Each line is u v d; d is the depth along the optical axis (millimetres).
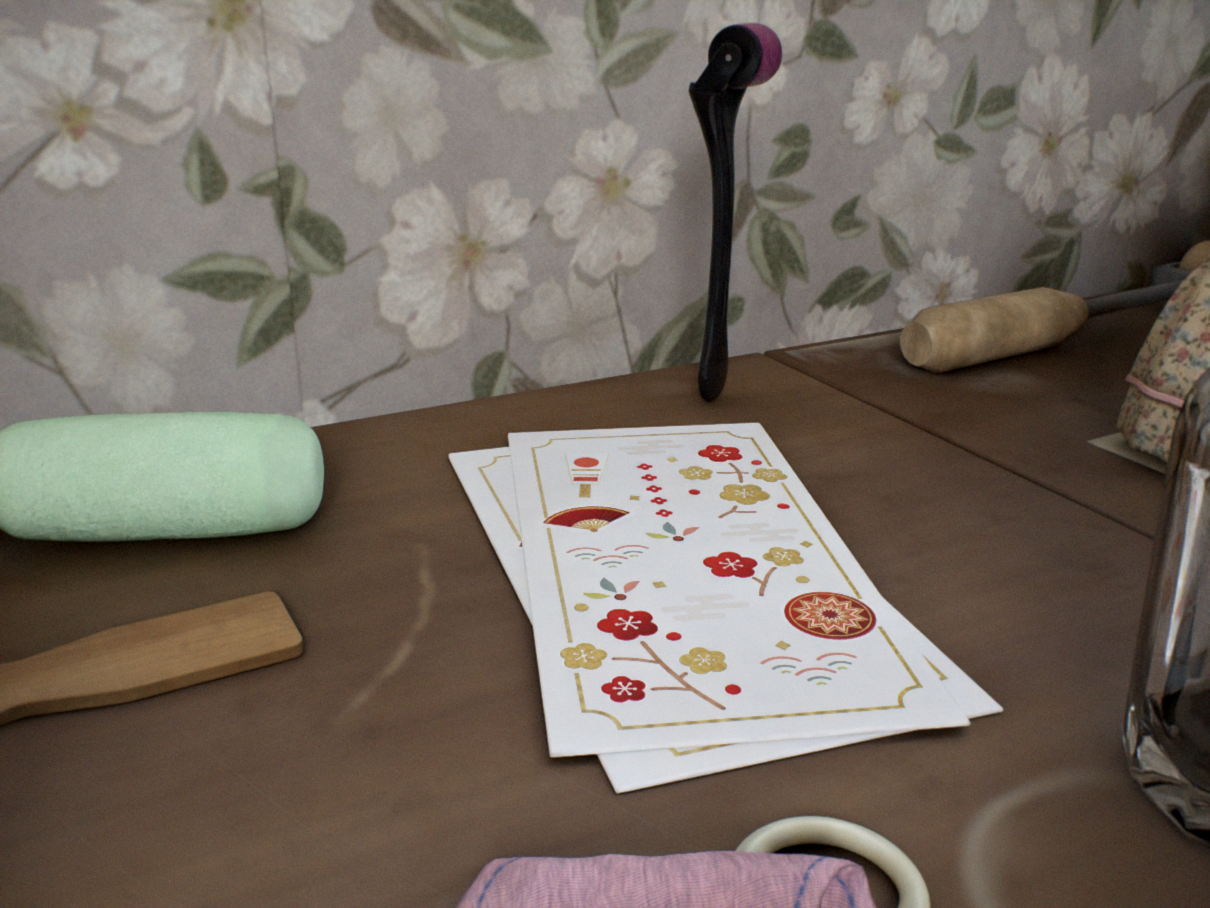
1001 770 228
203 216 390
